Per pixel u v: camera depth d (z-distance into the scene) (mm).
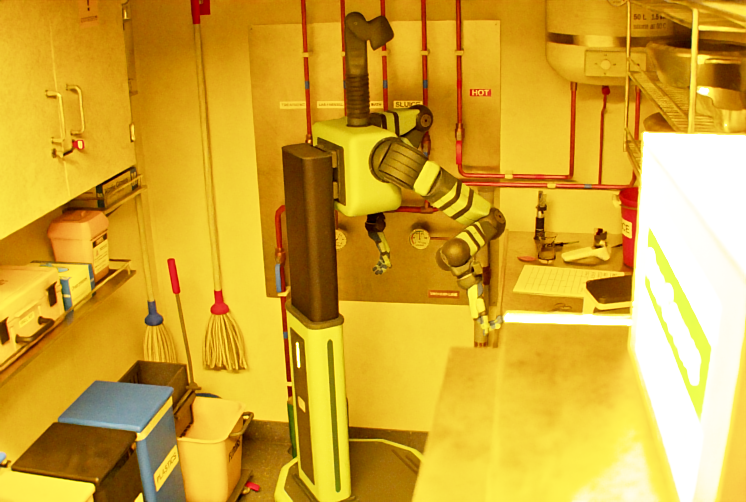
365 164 2195
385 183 2237
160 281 3178
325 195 2216
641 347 446
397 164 2108
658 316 400
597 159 2743
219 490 2751
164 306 3210
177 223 3089
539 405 438
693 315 326
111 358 2815
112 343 2822
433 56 2731
